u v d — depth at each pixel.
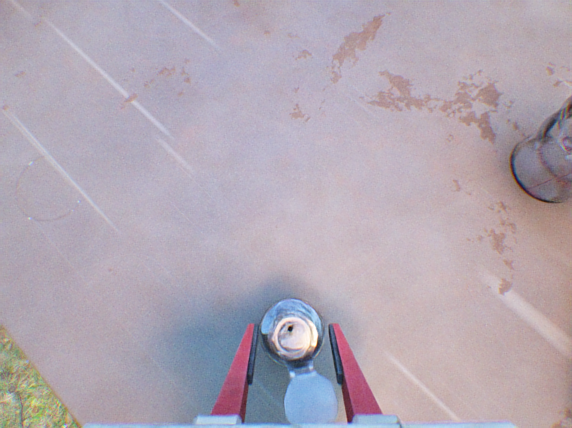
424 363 0.232
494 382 0.229
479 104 0.291
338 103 0.289
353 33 0.310
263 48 0.304
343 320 0.239
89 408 0.221
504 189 0.269
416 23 0.315
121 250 0.251
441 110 0.288
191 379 0.227
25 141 0.276
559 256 0.254
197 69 0.297
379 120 0.285
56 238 0.253
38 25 0.309
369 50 0.305
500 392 0.227
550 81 0.299
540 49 0.309
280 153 0.275
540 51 0.308
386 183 0.269
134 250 0.251
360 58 0.303
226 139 0.278
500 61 0.304
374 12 0.318
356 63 0.301
